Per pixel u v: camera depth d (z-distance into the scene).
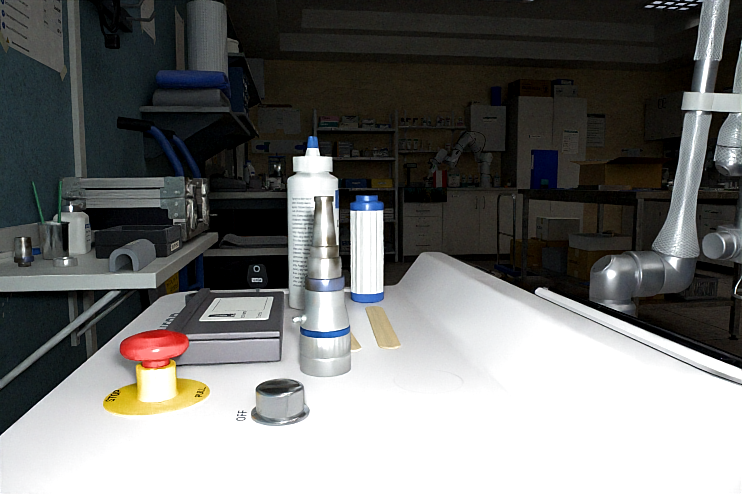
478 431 0.291
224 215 4.426
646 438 0.246
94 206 1.061
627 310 0.623
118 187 1.063
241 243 2.580
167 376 0.331
